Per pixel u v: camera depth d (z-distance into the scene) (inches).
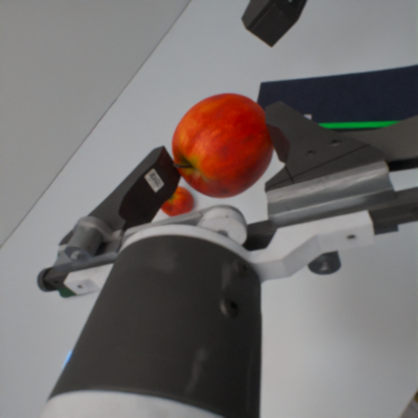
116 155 28.77
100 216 6.24
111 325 2.94
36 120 26.94
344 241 3.87
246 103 6.79
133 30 28.91
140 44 30.15
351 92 21.13
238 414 2.64
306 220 4.11
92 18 25.93
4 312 27.86
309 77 22.93
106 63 28.71
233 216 3.71
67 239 6.10
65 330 24.65
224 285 3.36
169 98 28.41
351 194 3.81
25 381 24.54
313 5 25.25
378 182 3.77
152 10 29.24
